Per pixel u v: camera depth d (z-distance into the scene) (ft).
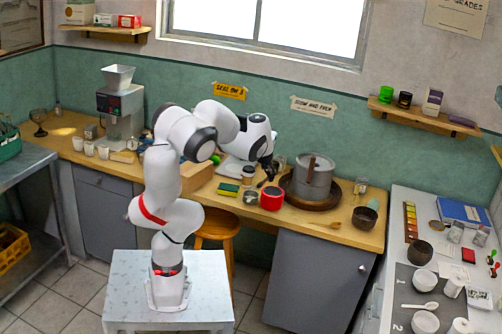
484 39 5.080
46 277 7.600
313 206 5.876
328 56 6.387
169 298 4.279
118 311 4.200
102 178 6.896
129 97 6.905
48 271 7.767
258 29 6.620
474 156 5.903
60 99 8.766
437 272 4.614
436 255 4.931
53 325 6.536
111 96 6.754
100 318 6.902
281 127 7.034
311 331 6.664
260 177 6.764
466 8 4.990
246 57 6.698
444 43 5.367
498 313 3.933
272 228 7.957
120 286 4.554
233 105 7.194
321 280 6.066
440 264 4.750
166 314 4.263
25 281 6.624
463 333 3.419
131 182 6.655
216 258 5.223
